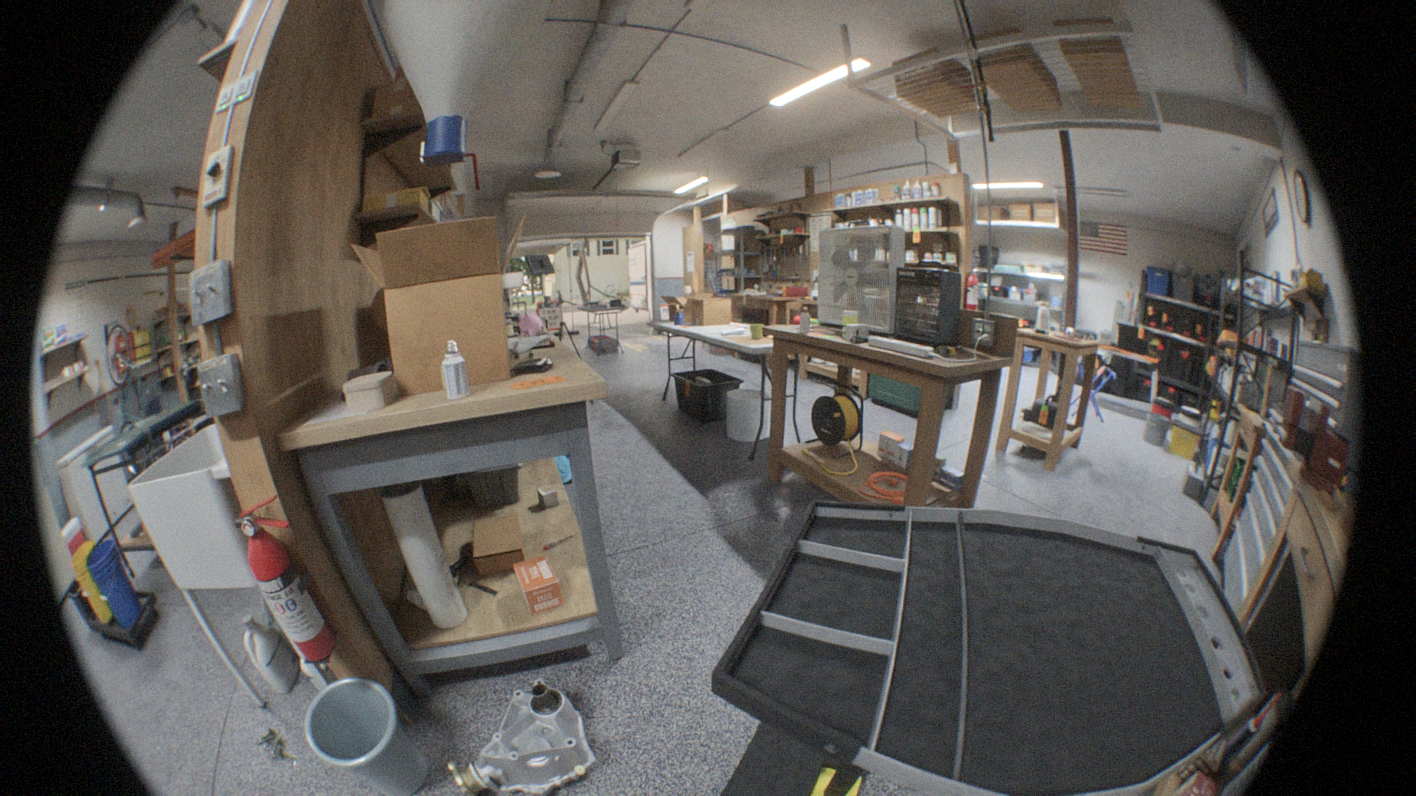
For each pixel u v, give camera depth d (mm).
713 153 4893
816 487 2241
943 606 435
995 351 1475
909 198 3248
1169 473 1805
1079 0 587
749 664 390
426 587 930
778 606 475
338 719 586
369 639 775
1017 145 2935
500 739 714
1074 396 3920
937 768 232
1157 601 299
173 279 1734
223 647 513
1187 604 249
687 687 1063
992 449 2586
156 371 1854
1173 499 1492
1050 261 5196
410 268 724
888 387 3491
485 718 882
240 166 327
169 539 390
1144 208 2938
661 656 1182
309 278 737
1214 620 193
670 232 8047
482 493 1643
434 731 792
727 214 6541
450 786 636
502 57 756
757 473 2435
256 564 452
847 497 1784
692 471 2482
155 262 1212
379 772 497
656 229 7907
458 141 792
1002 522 581
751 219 5904
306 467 639
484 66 718
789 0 1531
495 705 935
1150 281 3219
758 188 7026
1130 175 2296
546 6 742
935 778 208
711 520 1966
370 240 1127
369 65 804
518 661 1116
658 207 6594
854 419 2076
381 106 915
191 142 774
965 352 1467
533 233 6804
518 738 757
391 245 668
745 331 2896
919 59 1403
